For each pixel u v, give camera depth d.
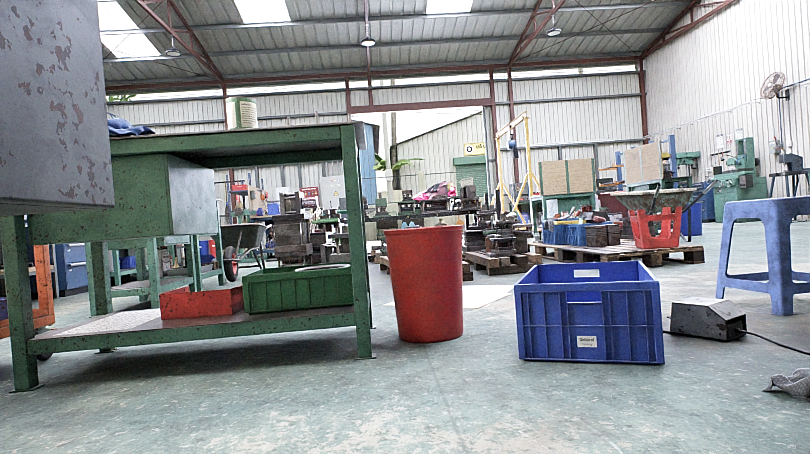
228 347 2.082
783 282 1.901
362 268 1.727
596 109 13.335
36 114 0.258
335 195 12.593
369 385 1.440
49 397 1.566
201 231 2.020
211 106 12.690
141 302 3.941
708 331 1.632
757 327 1.749
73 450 1.138
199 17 10.243
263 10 10.203
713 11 10.412
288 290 1.852
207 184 2.138
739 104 9.559
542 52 12.897
